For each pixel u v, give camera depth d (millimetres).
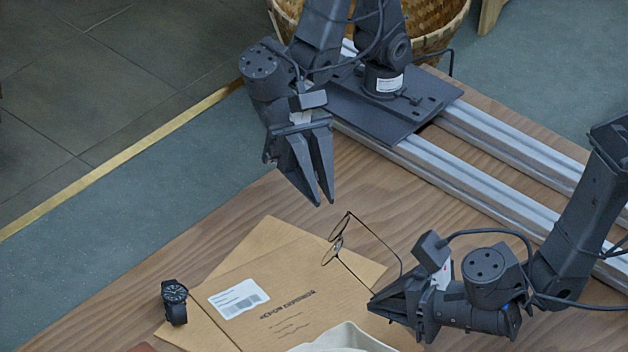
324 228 2529
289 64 2409
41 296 3463
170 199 3701
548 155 2618
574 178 2574
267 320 2368
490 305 2159
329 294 2411
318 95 2346
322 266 2454
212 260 2468
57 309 3436
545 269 2211
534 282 2219
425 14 3904
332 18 2432
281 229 2517
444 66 4102
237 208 2555
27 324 3402
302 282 2428
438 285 2220
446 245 2217
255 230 2513
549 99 4018
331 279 2434
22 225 3619
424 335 2231
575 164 2599
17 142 3828
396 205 2574
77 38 4134
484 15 4164
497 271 2135
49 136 3848
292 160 2395
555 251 2190
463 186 2565
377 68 2649
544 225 2491
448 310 2214
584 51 4168
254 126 3902
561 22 4257
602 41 4202
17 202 3676
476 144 2680
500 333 2205
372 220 2546
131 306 2391
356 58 2439
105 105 3941
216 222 2530
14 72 4024
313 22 2450
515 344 2362
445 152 2610
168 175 3761
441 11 3846
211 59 4091
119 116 3912
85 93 3972
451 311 2213
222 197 3712
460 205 2579
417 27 3929
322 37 2443
